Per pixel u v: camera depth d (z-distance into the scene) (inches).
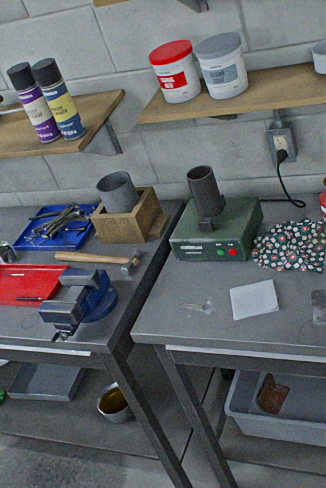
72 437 91.62
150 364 98.00
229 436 83.43
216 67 59.69
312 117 66.67
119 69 70.91
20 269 79.74
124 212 75.13
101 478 94.01
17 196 92.53
